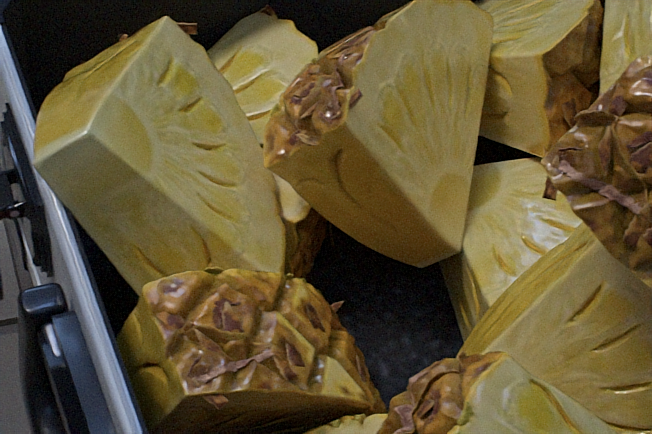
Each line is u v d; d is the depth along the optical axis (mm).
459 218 555
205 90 546
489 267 546
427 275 584
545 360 497
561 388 497
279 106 546
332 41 623
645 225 447
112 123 502
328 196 536
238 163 541
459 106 557
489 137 589
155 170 507
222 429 511
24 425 607
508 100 573
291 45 587
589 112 451
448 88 552
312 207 550
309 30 615
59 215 499
